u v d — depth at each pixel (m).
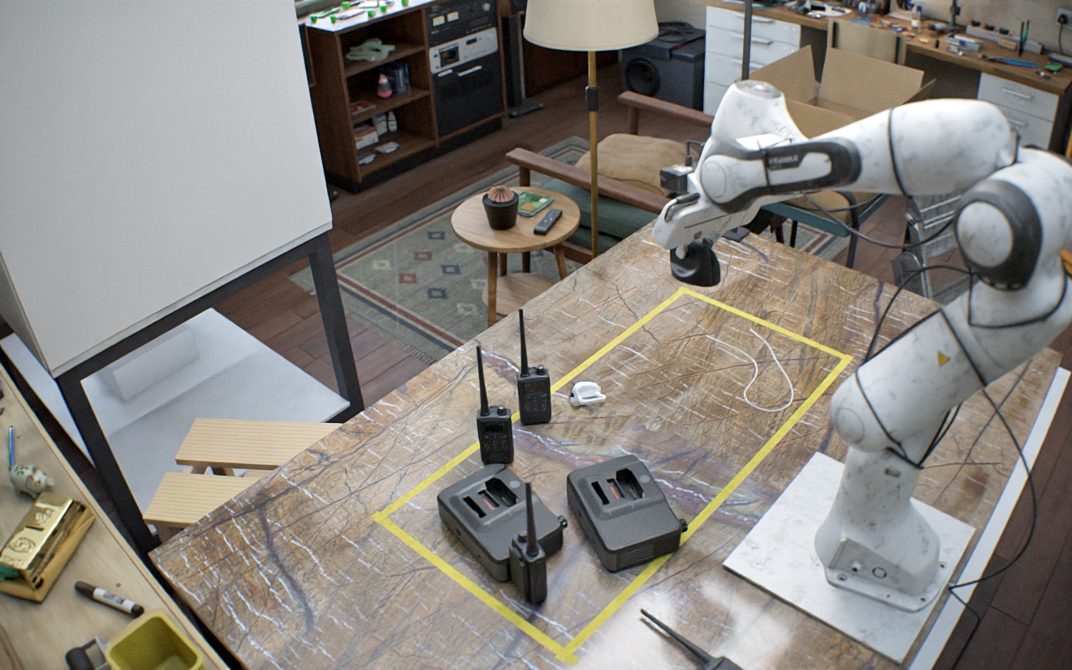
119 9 1.516
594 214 2.359
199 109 1.748
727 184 1.074
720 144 1.085
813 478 1.392
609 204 2.959
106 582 1.128
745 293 1.876
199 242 1.877
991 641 1.882
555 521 1.299
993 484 1.345
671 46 4.586
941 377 0.938
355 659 1.170
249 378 2.596
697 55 4.509
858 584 1.191
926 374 0.952
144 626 0.973
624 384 1.644
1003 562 2.079
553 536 1.284
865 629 1.134
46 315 1.641
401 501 1.426
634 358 1.709
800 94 2.393
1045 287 0.800
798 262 1.971
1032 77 3.181
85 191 1.614
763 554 1.269
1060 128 3.437
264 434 1.786
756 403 1.572
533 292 2.924
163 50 1.627
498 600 1.247
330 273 2.238
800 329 1.753
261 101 1.860
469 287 3.373
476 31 4.248
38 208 1.546
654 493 1.323
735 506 1.367
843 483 1.177
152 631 0.985
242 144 1.867
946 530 1.266
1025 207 0.742
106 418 2.469
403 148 4.281
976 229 0.774
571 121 4.757
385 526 1.381
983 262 0.786
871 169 0.925
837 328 1.748
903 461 1.091
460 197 4.030
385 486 1.457
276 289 3.467
